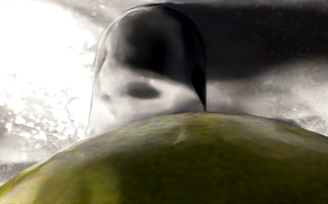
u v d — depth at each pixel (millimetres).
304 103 332
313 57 317
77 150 83
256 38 312
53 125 343
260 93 329
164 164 75
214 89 329
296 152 78
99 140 84
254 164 75
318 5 302
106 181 75
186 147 77
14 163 358
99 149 81
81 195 74
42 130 345
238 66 321
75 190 75
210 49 316
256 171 74
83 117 338
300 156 78
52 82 329
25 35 315
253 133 81
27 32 314
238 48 316
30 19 310
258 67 321
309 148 80
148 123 86
